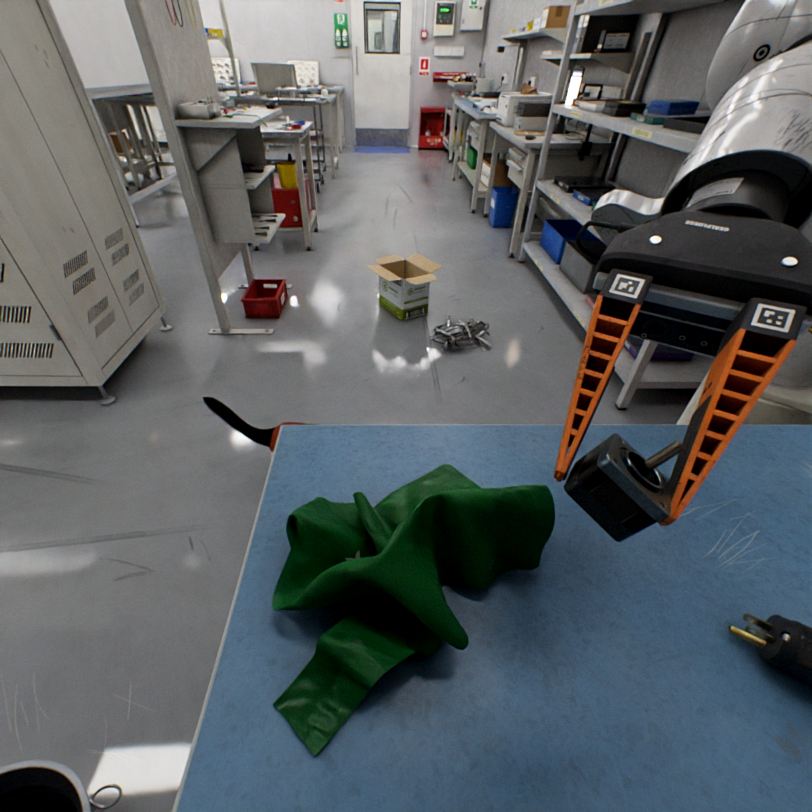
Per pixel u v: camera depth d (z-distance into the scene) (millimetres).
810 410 637
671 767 283
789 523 432
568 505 444
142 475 1522
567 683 317
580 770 280
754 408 672
